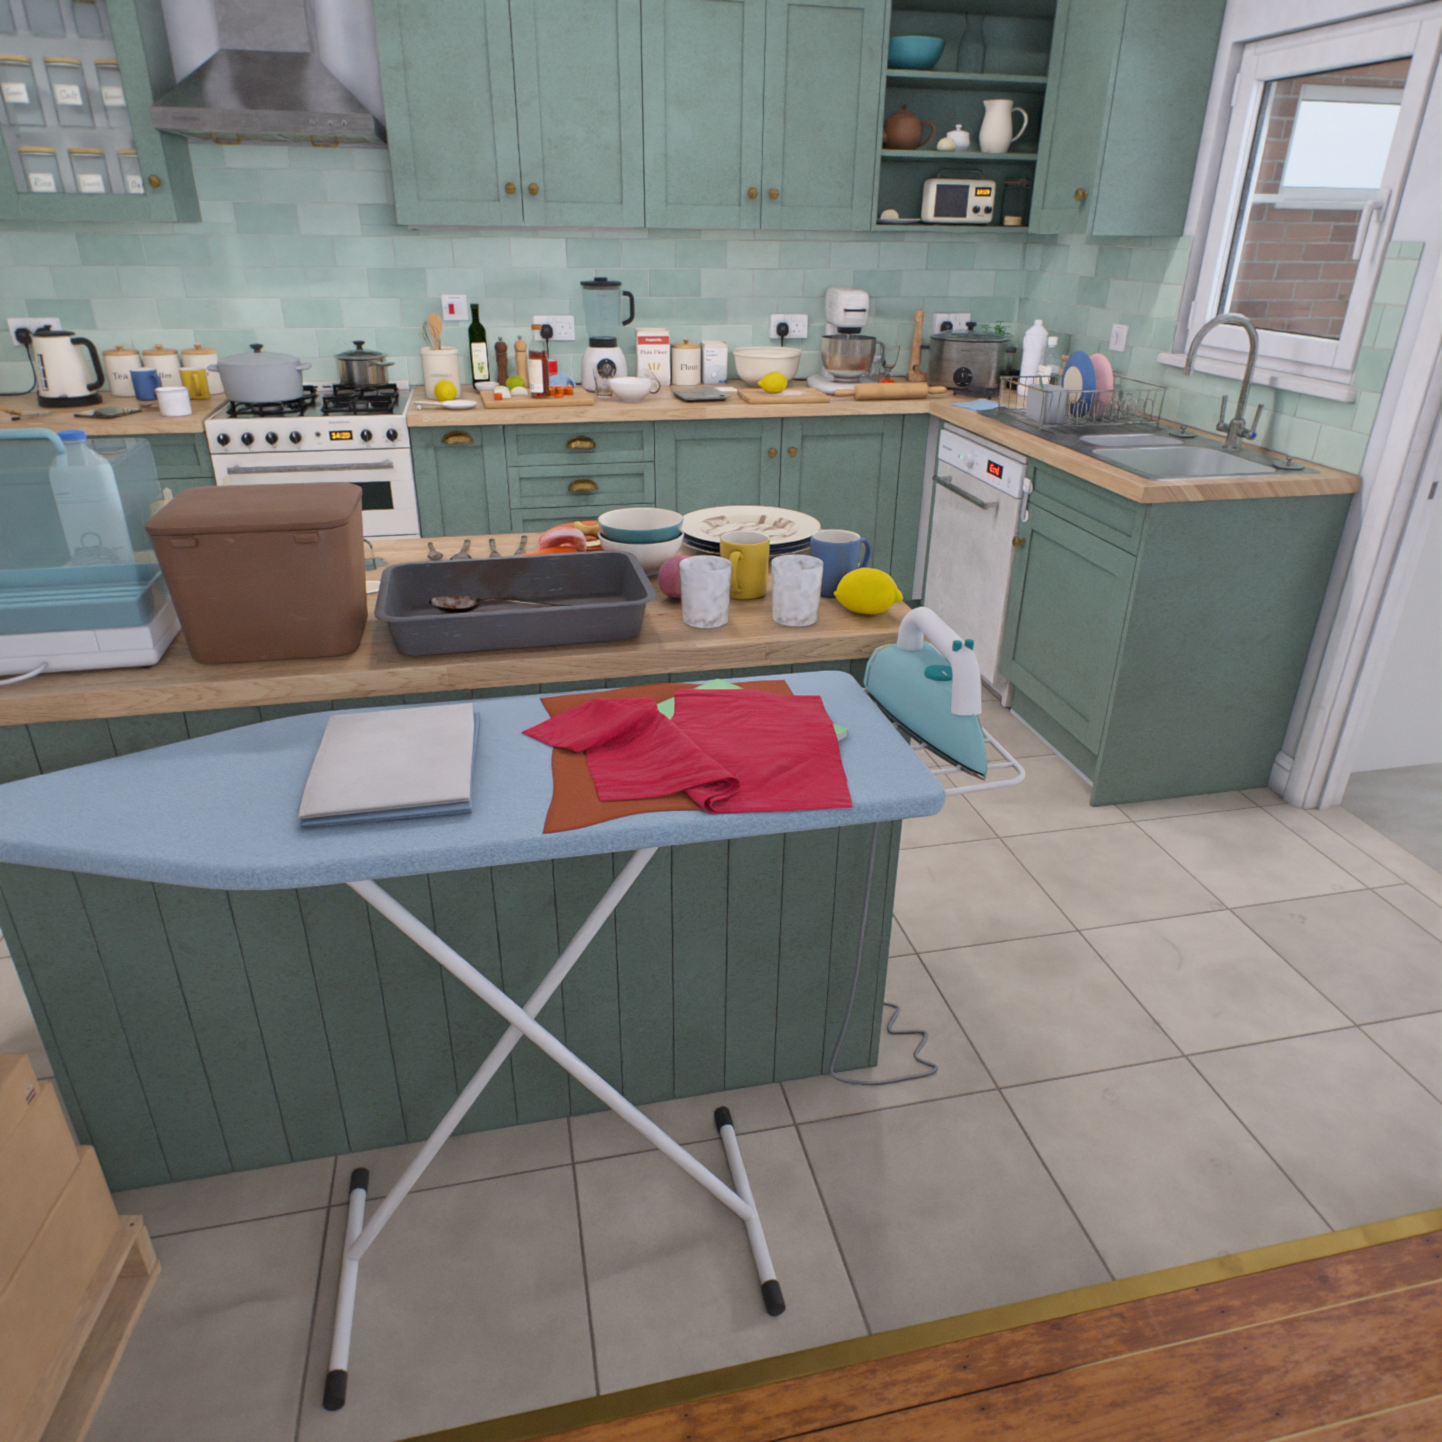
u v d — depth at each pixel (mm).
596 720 1315
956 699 1256
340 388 3633
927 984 2175
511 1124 1816
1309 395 2698
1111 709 2714
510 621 1440
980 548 3340
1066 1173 1746
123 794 1147
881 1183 1723
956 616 3562
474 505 3419
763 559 1651
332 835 1077
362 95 3340
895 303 4007
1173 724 2782
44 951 1474
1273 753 2910
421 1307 1517
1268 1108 1880
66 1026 1534
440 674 1416
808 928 1776
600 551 1686
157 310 3467
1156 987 2176
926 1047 2009
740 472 3574
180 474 3171
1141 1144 1803
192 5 3147
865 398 3550
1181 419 3206
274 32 3016
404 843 1064
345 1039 1658
